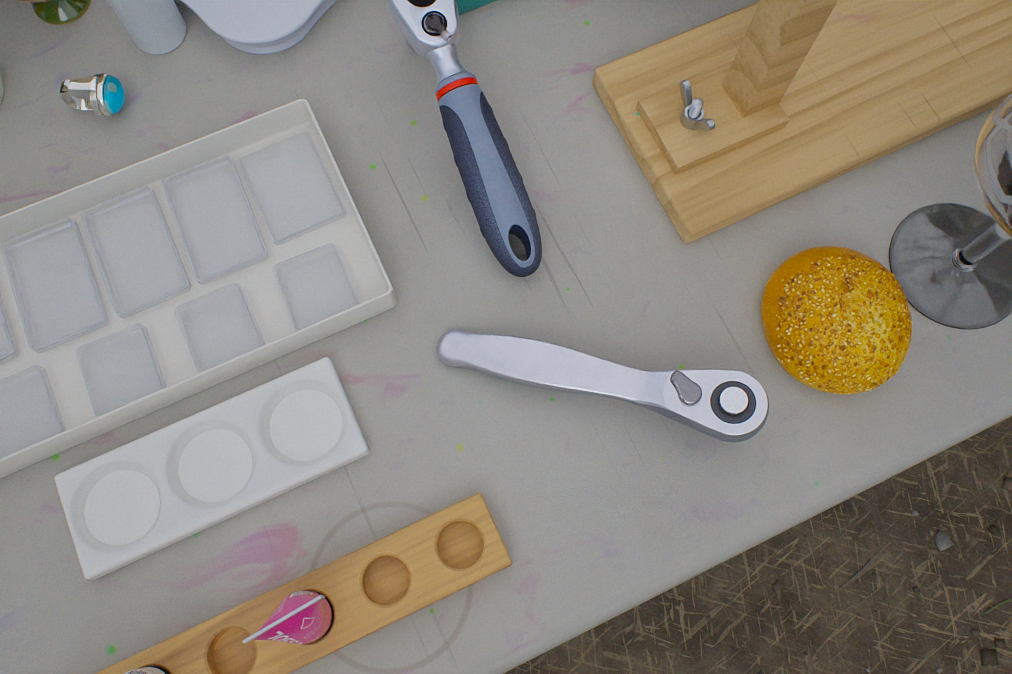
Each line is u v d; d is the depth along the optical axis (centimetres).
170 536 38.7
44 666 37.8
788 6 36.3
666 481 40.4
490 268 43.7
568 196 45.0
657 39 48.0
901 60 45.8
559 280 43.5
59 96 45.1
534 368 40.2
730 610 108.9
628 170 45.5
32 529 39.6
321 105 46.6
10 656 37.9
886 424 41.3
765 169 43.7
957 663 107.1
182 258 43.7
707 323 42.8
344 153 45.7
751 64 40.9
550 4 48.7
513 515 39.9
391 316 42.9
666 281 43.5
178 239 44.0
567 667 106.8
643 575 39.1
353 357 42.2
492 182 41.4
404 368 42.1
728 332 42.7
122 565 38.7
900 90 45.2
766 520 39.9
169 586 38.9
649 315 42.9
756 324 42.8
